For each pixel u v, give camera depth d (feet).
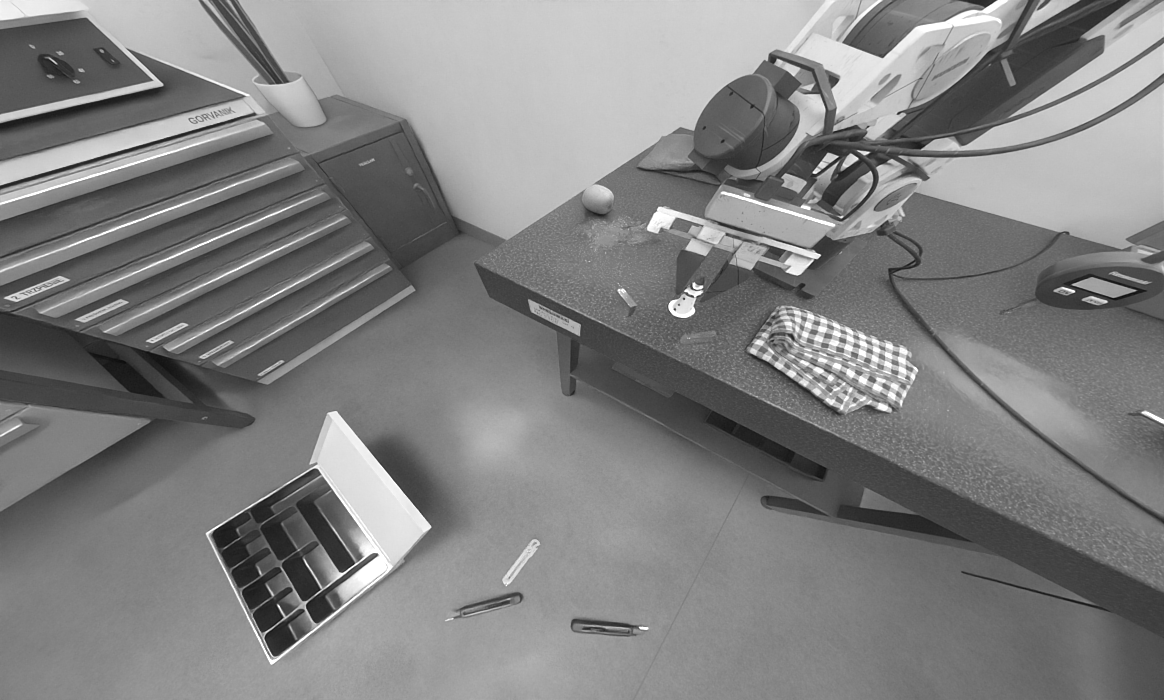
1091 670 2.673
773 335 1.146
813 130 0.692
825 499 2.430
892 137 0.785
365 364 4.058
